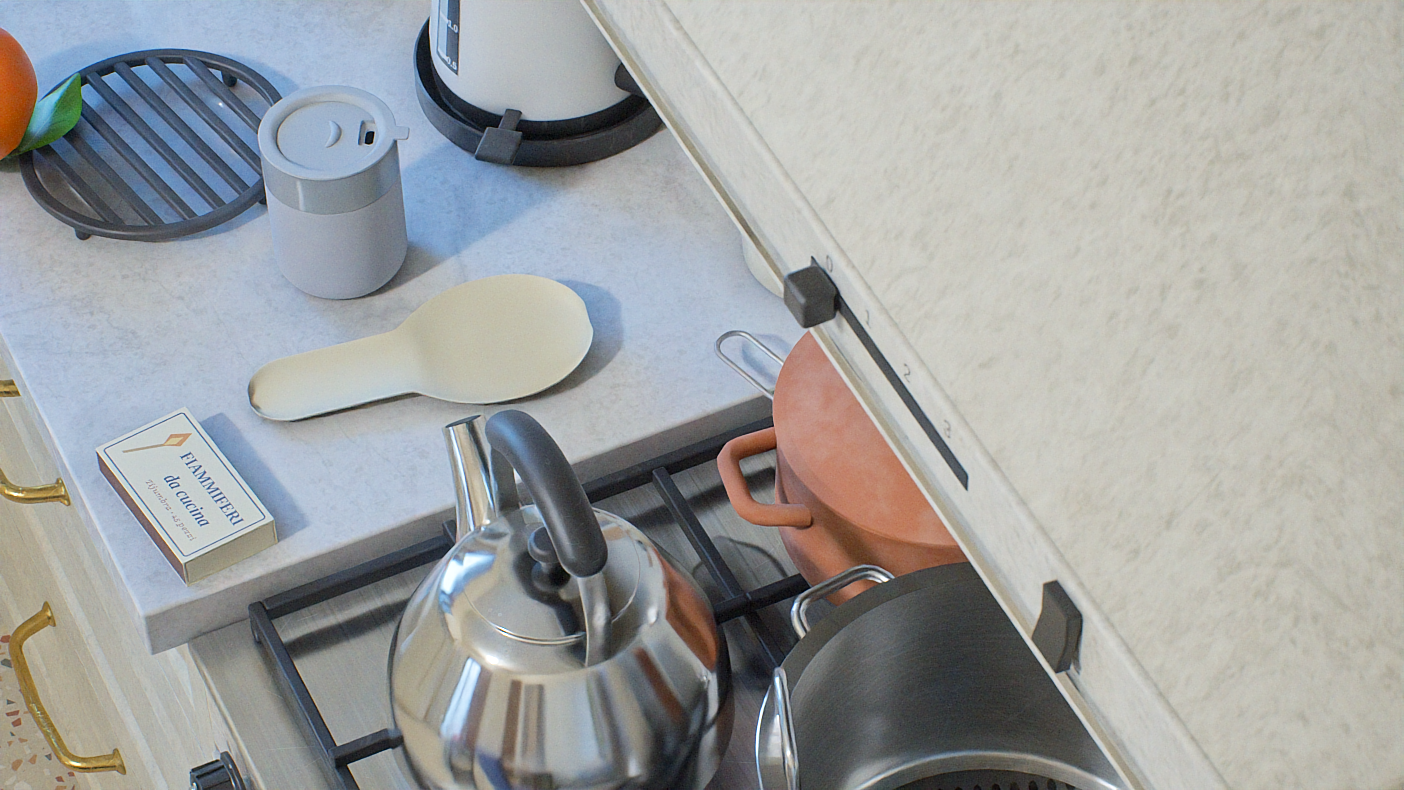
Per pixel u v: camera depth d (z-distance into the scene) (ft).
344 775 7.269
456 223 8.260
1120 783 6.937
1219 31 4.209
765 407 7.943
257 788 7.403
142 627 7.570
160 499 7.641
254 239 8.238
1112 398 4.220
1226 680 4.038
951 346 4.405
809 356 7.465
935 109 4.492
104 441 7.848
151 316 8.087
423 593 7.110
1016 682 6.862
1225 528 4.076
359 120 7.949
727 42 4.767
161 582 7.589
